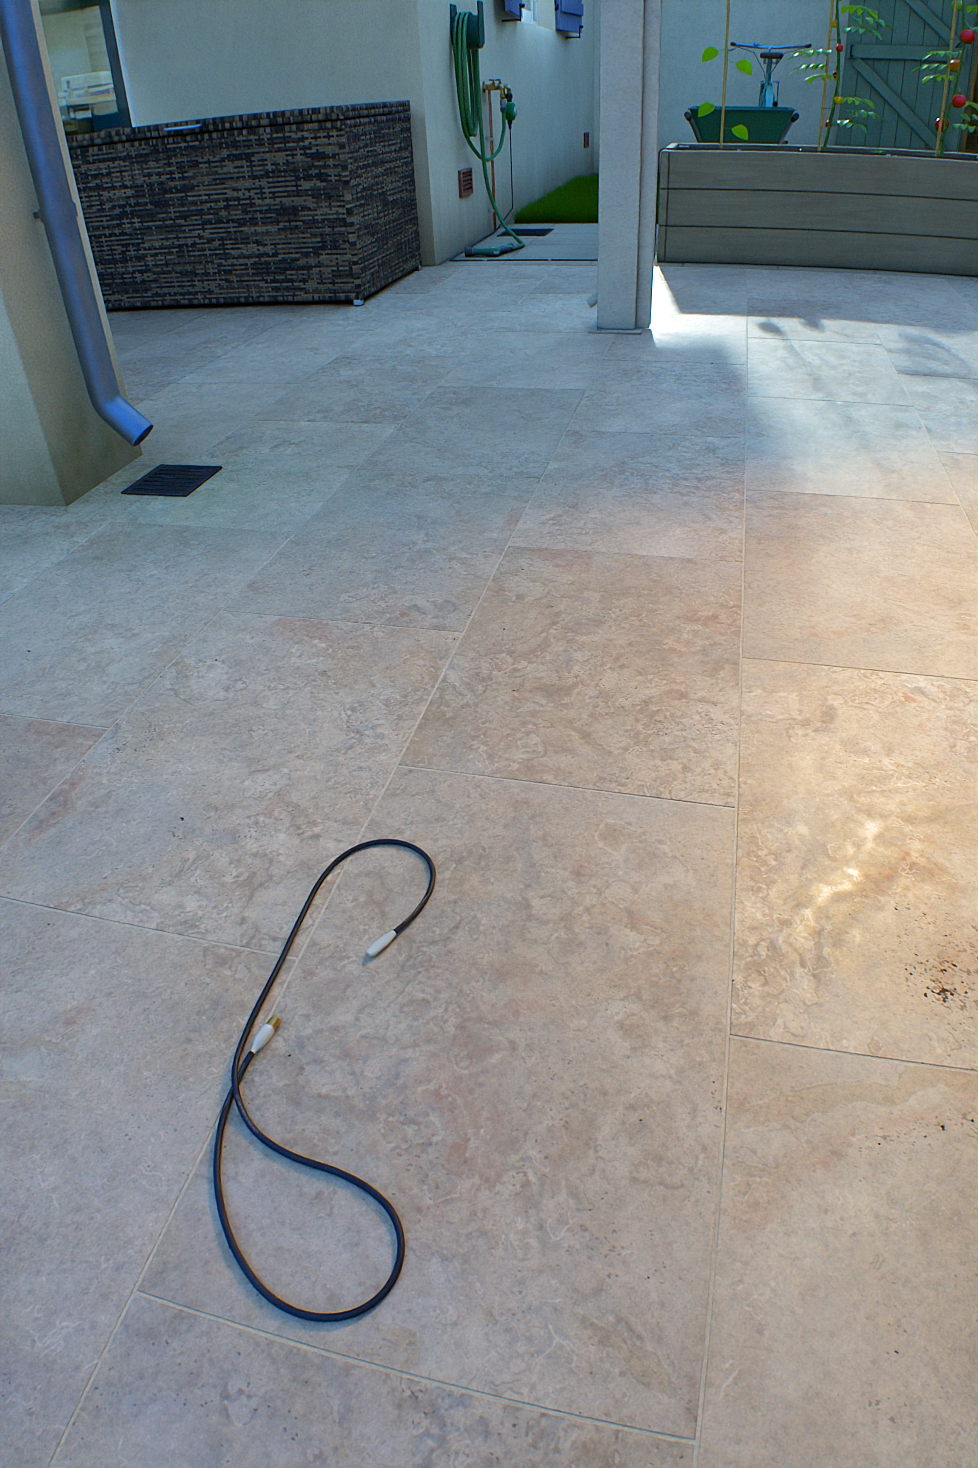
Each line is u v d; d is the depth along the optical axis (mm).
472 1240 622
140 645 1316
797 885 882
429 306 3145
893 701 1121
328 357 2624
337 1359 559
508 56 4559
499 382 2324
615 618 1317
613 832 954
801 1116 686
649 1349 556
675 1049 742
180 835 980
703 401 2128
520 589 1402
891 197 3336
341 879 916
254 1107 714
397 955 834
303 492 1769
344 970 823
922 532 1510
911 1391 520
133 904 899
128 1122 704
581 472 1787
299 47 3406
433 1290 595
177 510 1728
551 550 1509
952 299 3061
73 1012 793
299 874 925
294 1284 600
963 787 985
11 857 961
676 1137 679
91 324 1661
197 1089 728
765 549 1477
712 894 878
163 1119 706
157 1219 639
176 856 953
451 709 1149
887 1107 686
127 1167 672
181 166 3027
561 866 917
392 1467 505
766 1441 505
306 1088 727
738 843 932
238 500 1752
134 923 879
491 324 2870
